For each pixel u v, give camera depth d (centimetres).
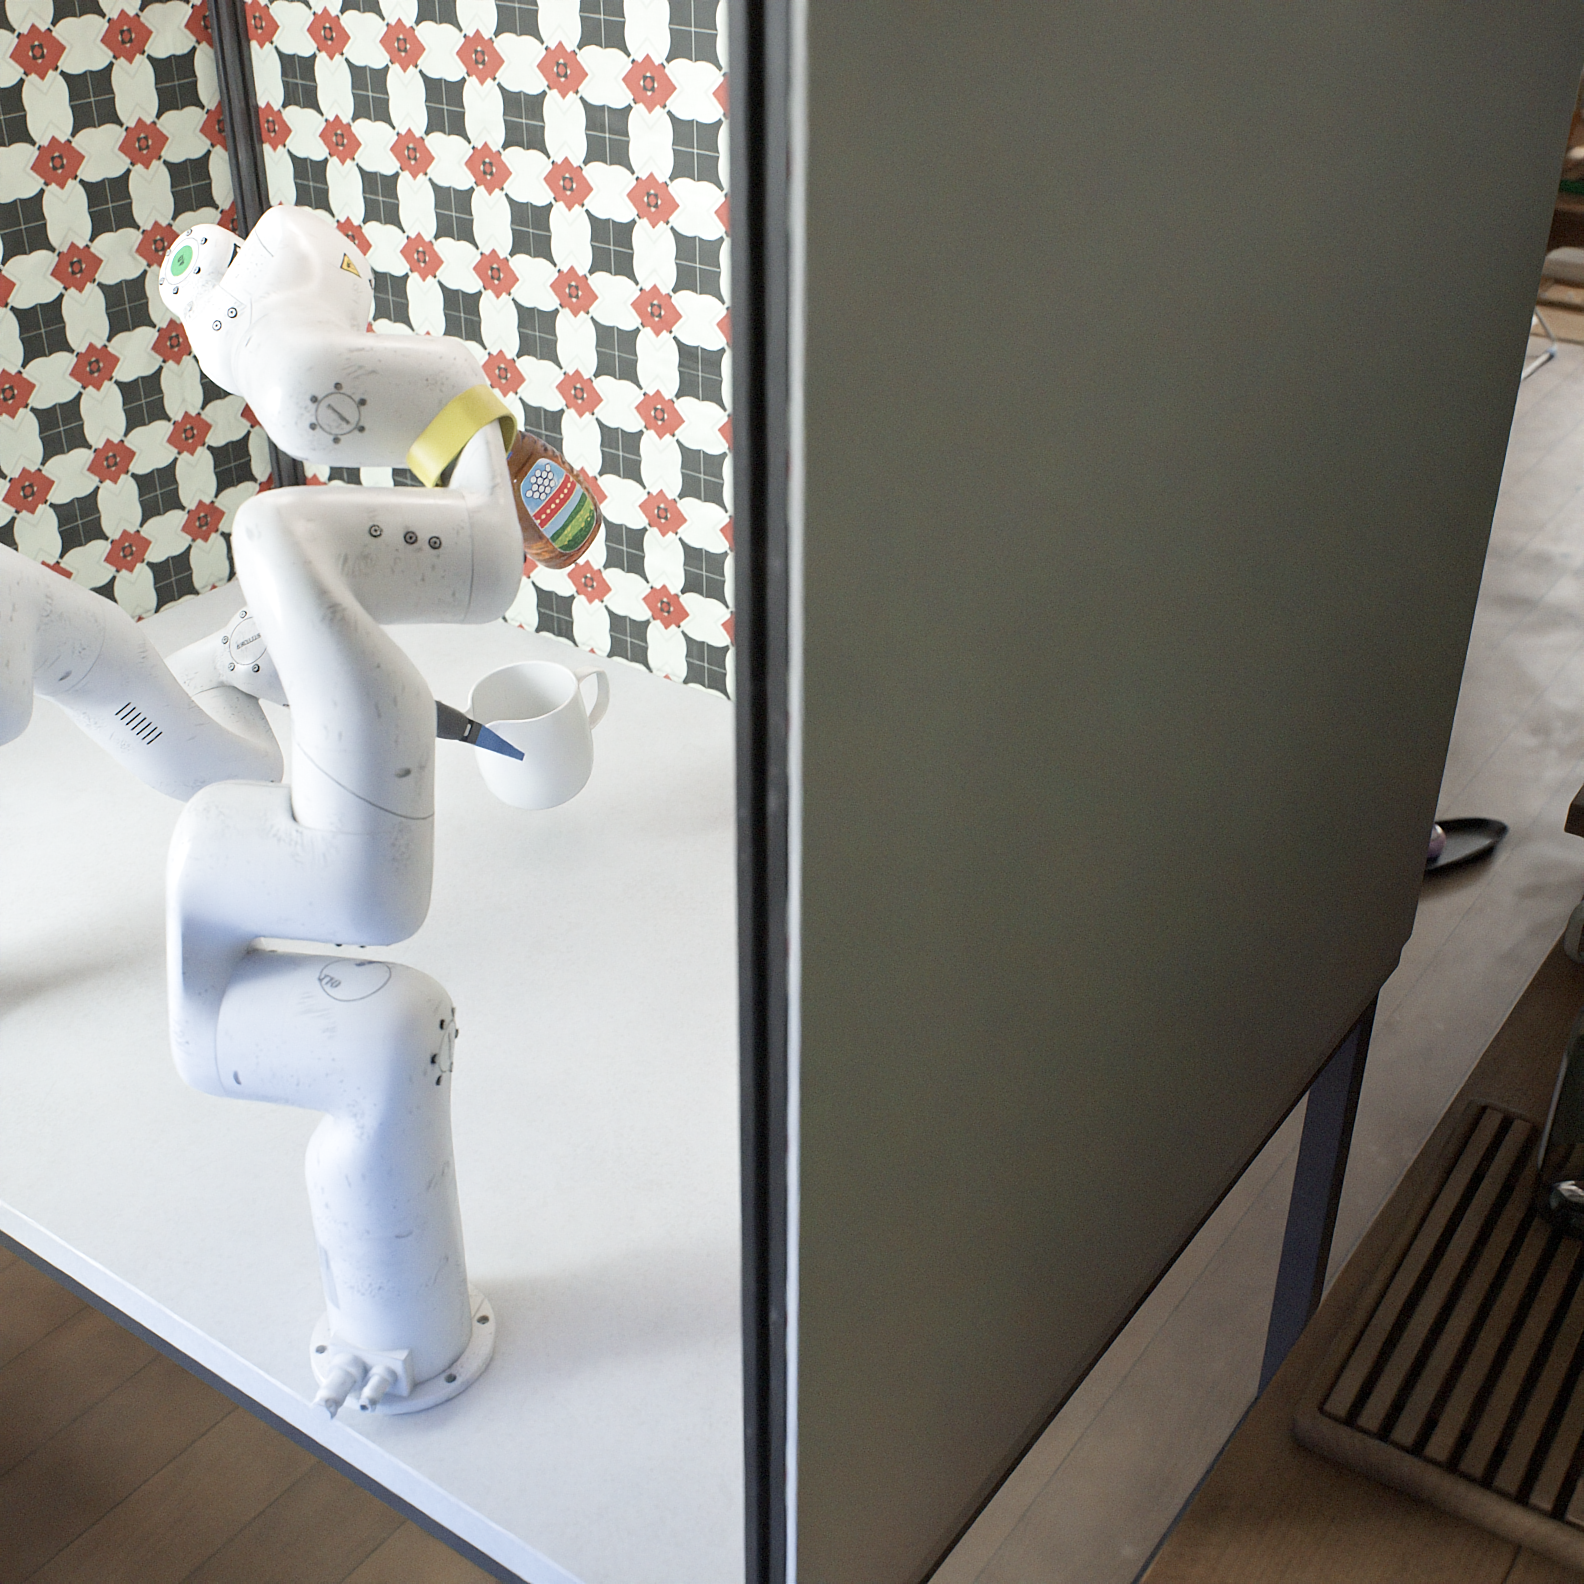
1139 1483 226.5
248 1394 137.6
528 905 184.1
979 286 81.1
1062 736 101.8
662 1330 138.4
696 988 173.1
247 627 152.7
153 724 144.2
